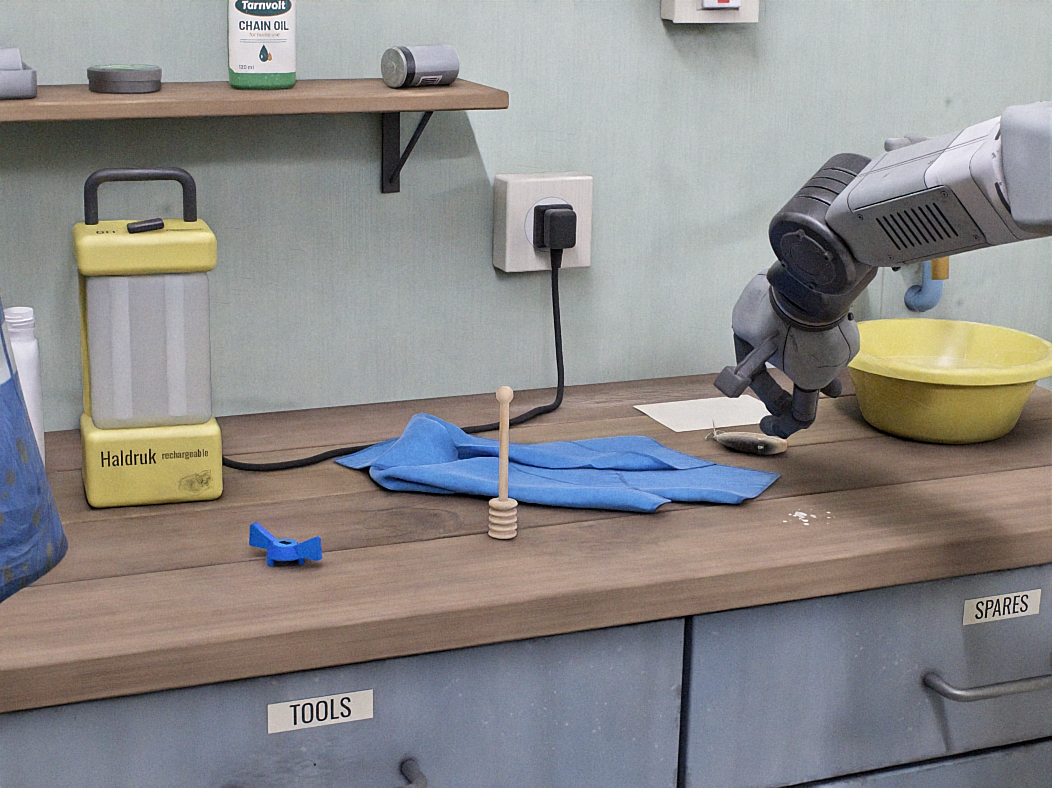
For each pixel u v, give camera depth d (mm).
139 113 1388
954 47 1808
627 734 1280
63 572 1231
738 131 1738
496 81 1632
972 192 1061
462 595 1207
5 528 708
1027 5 1829
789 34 1733
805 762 1347
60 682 1096
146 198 1537
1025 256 1905
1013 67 1841
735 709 1310
